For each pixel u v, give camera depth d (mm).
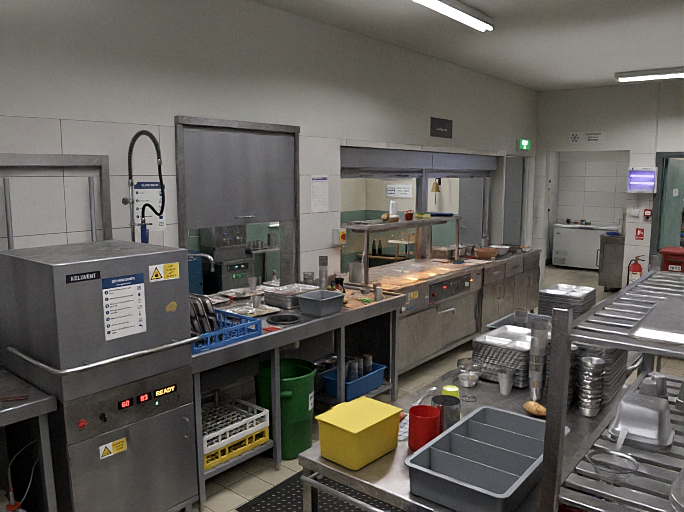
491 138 6907
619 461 1517
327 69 4503
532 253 6800
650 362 2213
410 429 1907
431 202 9268
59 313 2258
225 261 7170
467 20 4056
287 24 4123
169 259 2642
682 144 6884
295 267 4412
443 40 5001
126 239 3289
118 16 3117
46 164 2836
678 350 1165
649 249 7263
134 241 3242
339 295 3840
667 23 4277
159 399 2668
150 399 2629
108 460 2483
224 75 3728
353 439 1752
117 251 2632
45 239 2925
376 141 5095
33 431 2558
